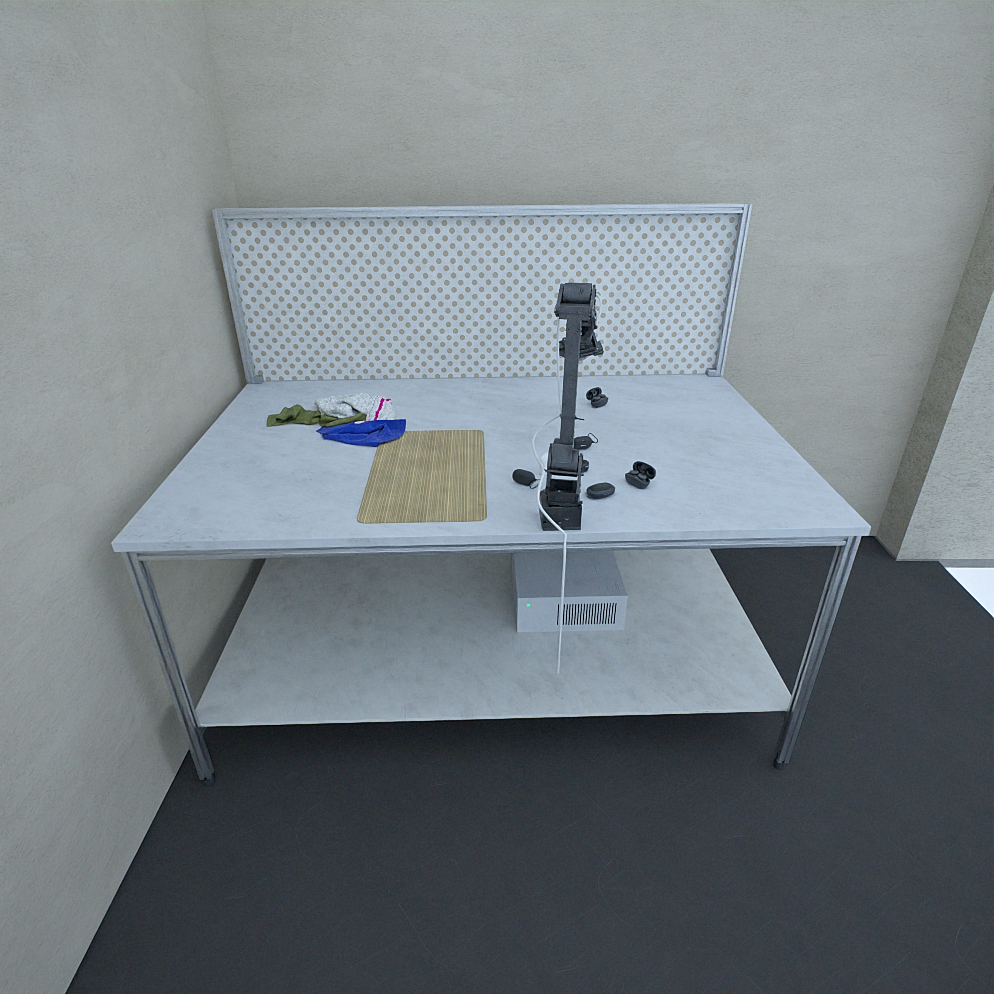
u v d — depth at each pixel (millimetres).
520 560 2460
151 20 1949
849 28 2273
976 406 2734
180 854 1890
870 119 2405
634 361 2618
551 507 1614
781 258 2649
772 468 1932
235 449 2070
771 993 1579
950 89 2355
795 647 2615
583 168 2501
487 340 2559
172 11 2071
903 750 2185
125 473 1822
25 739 1445
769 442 2088
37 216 1477
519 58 2332
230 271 2378
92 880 1682
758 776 2102
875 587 2947
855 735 2239
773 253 2640
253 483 1873
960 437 2804
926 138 2432
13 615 1409
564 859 1870
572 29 2288
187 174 2172
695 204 2313
